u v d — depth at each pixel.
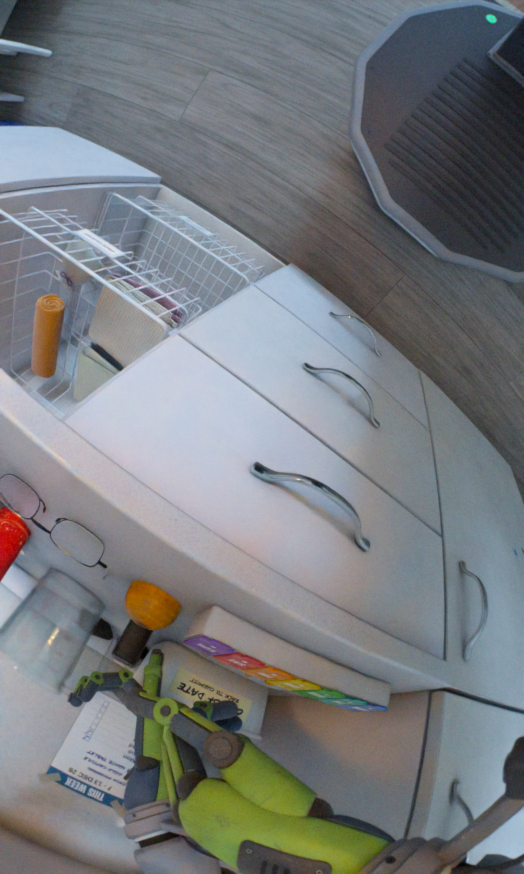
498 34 0.211
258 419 0.356
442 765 0.208
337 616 0.249
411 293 0.835
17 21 0.369
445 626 0.332
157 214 0.799
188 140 0.719
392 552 0.353
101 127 0.717
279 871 0.060
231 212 0.837
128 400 0.275
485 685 0.305
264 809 0.087
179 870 0.103
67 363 0.861
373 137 0.447
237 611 0.253
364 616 0.278
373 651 0.245
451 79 0.320
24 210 0.424
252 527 0.272
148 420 0.275
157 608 0.266
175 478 0.258
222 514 0.264
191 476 0.268
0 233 0.412
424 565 0.373
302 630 0.242
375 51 0.327
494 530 0.570
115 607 0.395
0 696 0.365
